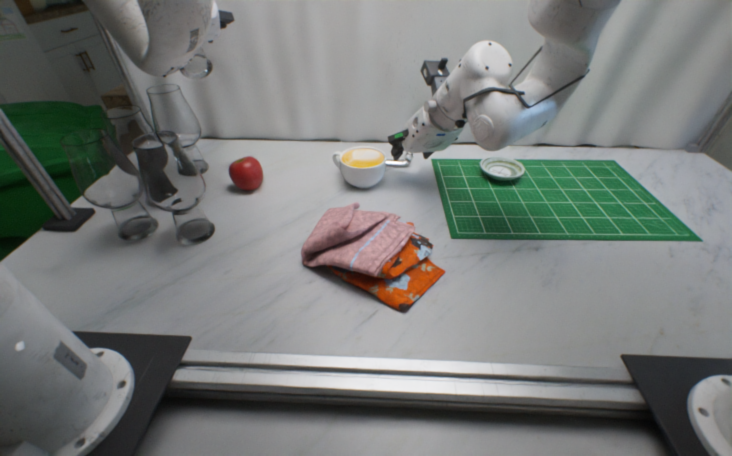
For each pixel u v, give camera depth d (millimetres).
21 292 259
